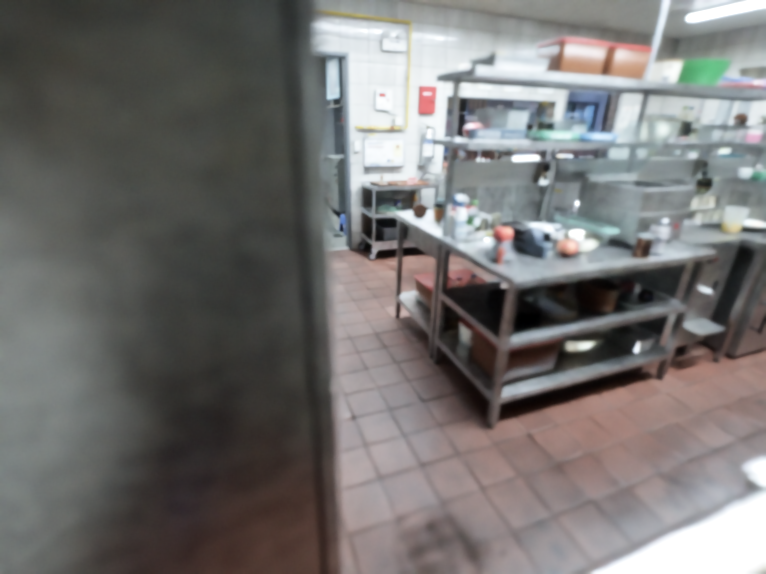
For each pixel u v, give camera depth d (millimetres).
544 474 1757
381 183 4227
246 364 797
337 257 4481
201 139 622
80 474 757
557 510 1594
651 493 1678
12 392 660
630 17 4350
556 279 1731
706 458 1864
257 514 958
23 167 557
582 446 1921
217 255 697
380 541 1460
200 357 756
